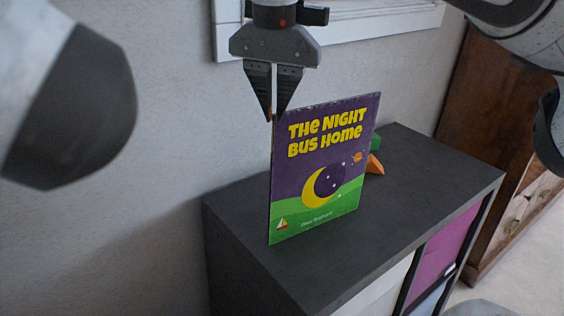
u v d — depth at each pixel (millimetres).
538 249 1850
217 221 798
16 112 162
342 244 737
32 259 667
